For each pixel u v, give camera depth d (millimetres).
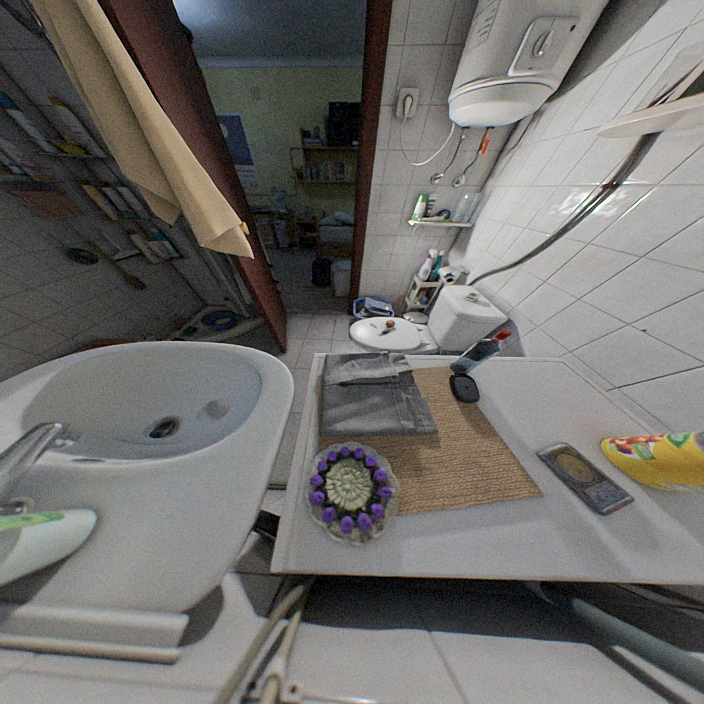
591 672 140
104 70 384
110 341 1055
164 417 373
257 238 1241
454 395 338
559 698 123
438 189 1015
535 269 680
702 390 347
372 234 1234
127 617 145
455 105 665
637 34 463
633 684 134
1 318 787
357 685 124
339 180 2998
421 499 229
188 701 111
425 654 146
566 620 189
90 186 982
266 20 1707
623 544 205
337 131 2559
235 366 405
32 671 122
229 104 2515
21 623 142
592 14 480
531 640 164
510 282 783
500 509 226
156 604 153
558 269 604
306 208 3493
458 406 328
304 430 297
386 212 1121
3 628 140
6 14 657
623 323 453
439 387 358
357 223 1170
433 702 117
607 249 490
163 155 463
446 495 233
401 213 1122
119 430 347
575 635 171
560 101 633
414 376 379
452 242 1252
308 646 147
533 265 688
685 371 367
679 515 223
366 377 354
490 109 627
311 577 197
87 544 178
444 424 302
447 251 1307
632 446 251
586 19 482
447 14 619
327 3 1542
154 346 397
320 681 125
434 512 223
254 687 117
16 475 189
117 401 381
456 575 188
